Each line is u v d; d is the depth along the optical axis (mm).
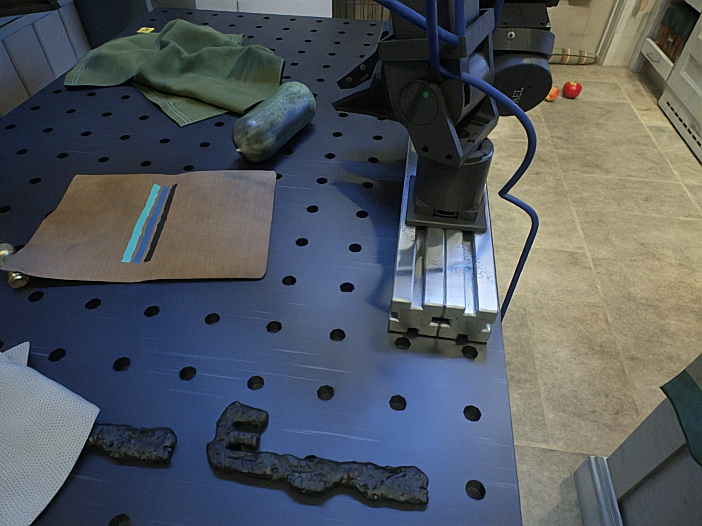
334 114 638
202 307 394
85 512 281
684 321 1290
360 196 507
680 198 1692
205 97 637
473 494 302
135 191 497
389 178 532
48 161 548
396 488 286
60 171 534
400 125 619
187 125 612
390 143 586
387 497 283
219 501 286
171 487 291
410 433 318
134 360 356
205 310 392
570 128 2046
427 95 330
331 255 441
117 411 327
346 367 354
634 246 1506
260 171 526
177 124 613
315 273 424
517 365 1182
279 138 542
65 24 1074
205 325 381
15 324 379
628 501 818
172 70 685
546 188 1726
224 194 487
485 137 382
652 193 1712
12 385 312
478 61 344
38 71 1008
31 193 504
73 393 317
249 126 516
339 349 366
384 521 279
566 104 2208
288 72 734
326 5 1269
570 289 1369
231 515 280
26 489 283
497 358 362
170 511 282
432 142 351
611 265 1442
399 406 345
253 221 463
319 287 412
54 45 1046
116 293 404
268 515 281
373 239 458
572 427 1067
